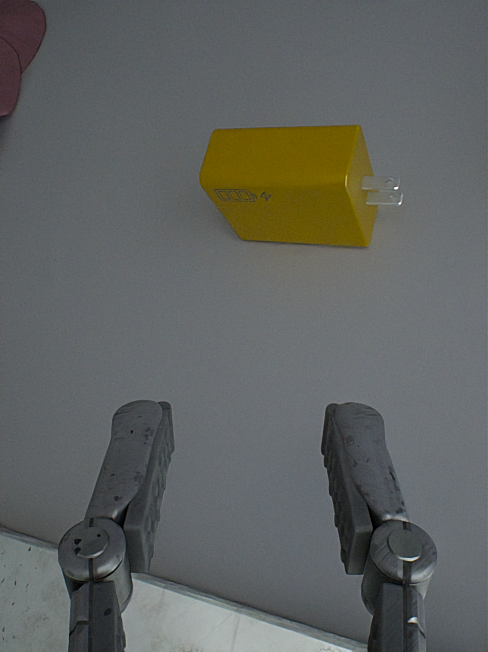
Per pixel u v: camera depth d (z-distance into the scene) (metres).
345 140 0.233
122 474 0.114
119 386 0.301
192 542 0.258
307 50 0.338
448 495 0.228
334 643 0.212
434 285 0.260
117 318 0.317
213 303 0.299
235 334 0.288
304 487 0.249
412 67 0.307
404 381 0.250
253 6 0.368
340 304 0.273
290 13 0.354
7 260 0.365
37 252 0.358
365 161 0.250
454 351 0.247
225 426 0.272
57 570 0.261
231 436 0.269
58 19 0.439
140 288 0.319
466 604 0.213
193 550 0.256
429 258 0.266
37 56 0.432
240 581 0.244
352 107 0.312
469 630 0.210
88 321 0.324
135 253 0.329
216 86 0.354
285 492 0.251
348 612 0.226
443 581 0.218
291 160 0.239
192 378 0.287
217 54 0.364
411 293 0.263
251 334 0.284
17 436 0.313
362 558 0.110
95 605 0.092
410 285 0.264
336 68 0.326
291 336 0.276
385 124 0.301
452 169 0.278
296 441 0.257
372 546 0.101
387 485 0.114
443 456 0.234
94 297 0.328
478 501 0.223
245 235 0.295
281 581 0.239
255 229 0.285
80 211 0.357
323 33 0.338
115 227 0.342
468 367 0.243
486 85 0.288
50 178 0.378
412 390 0.247
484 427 0.232
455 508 0.225
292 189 0.240
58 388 0.314
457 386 0.241
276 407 0.266
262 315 0.286
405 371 0.251
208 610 0.231
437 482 0.231
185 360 0.292
